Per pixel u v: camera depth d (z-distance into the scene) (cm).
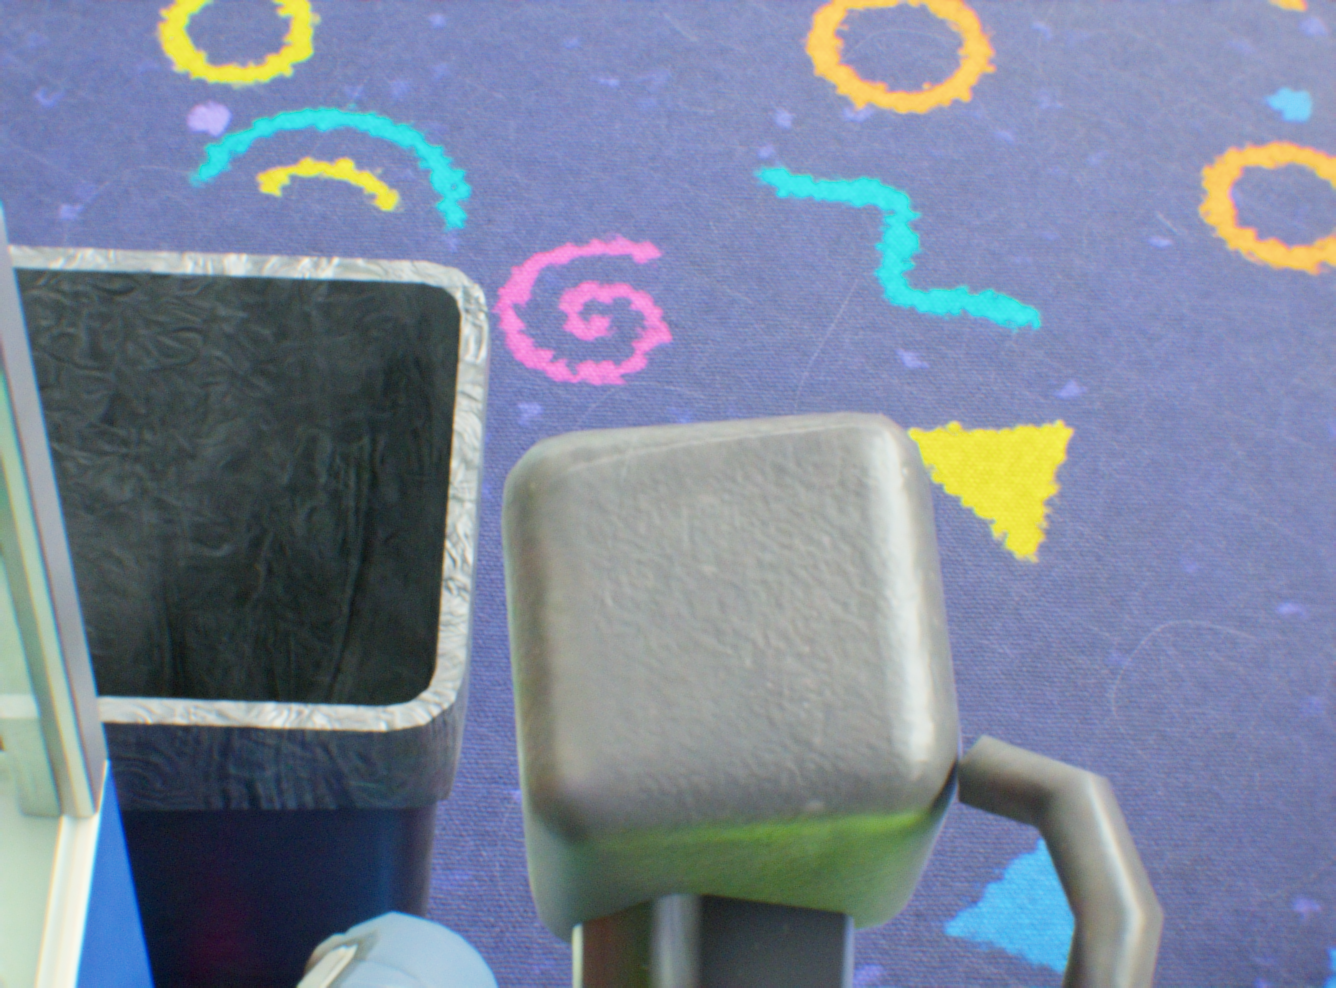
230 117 170.2
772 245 165.9
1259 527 155.5
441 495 130.7
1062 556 154.0
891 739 12.4
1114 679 149.6
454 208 166.7
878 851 12.9
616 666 12.4
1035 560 153.8
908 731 12.4
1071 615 151.9
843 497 12.7
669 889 13.2
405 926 27.7
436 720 110.2
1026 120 172.2
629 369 160.3
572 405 158.7
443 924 140.2
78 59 172.5
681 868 12.9
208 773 112.0
